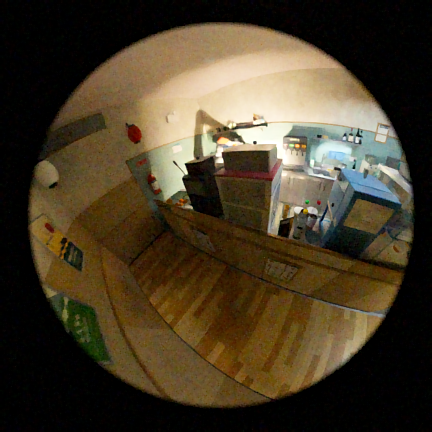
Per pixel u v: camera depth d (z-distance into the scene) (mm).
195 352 778
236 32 347
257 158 584
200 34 344
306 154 1888
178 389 237
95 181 1188
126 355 290
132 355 320
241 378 519
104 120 969
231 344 839
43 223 347
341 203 474
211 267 1699
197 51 573
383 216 271
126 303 804
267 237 798
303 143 1519
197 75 1102
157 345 559
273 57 706
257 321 994
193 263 1809
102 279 785
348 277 523
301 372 415
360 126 889
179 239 2299
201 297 1353
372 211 309
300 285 958
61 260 392
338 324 629
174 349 640
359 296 521
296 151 1786
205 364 623
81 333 189
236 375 553
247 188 662
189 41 407
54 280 247
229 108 2075
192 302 1309
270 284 1307
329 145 1482
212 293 1378
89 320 297
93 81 358
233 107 2018
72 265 487
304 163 1834
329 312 780
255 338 846
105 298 605
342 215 444
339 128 1172
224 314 1135
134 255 2004
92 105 662
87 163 1007
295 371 445
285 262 838
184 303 1307
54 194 659
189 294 1406
